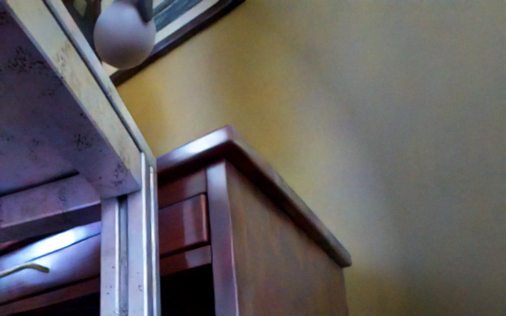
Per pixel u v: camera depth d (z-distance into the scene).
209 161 0.379
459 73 0.600
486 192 0.549
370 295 0.609
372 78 0.664
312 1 0.766
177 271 0.385
